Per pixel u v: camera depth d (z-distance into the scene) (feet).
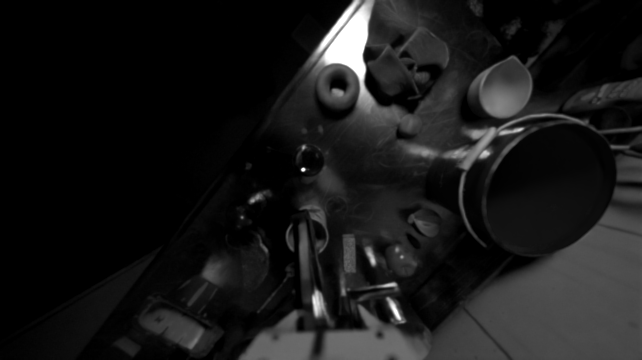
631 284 0.839
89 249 4.359
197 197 4.279
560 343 0.885
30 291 4.463
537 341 0.944
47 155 3.934
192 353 1.243
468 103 1.283
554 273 1.056
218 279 1.510
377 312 1.155
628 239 0.929
